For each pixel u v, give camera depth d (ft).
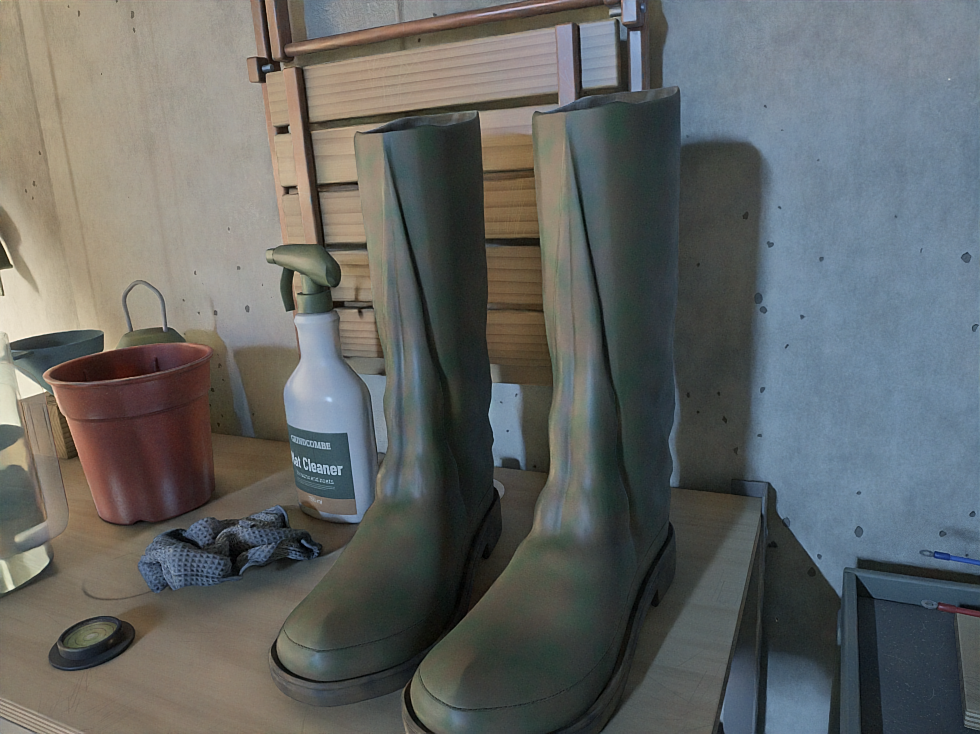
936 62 1.856
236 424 3.281
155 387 2.295
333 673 1.452
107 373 2.646
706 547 2.042
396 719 1.461
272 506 2.501
